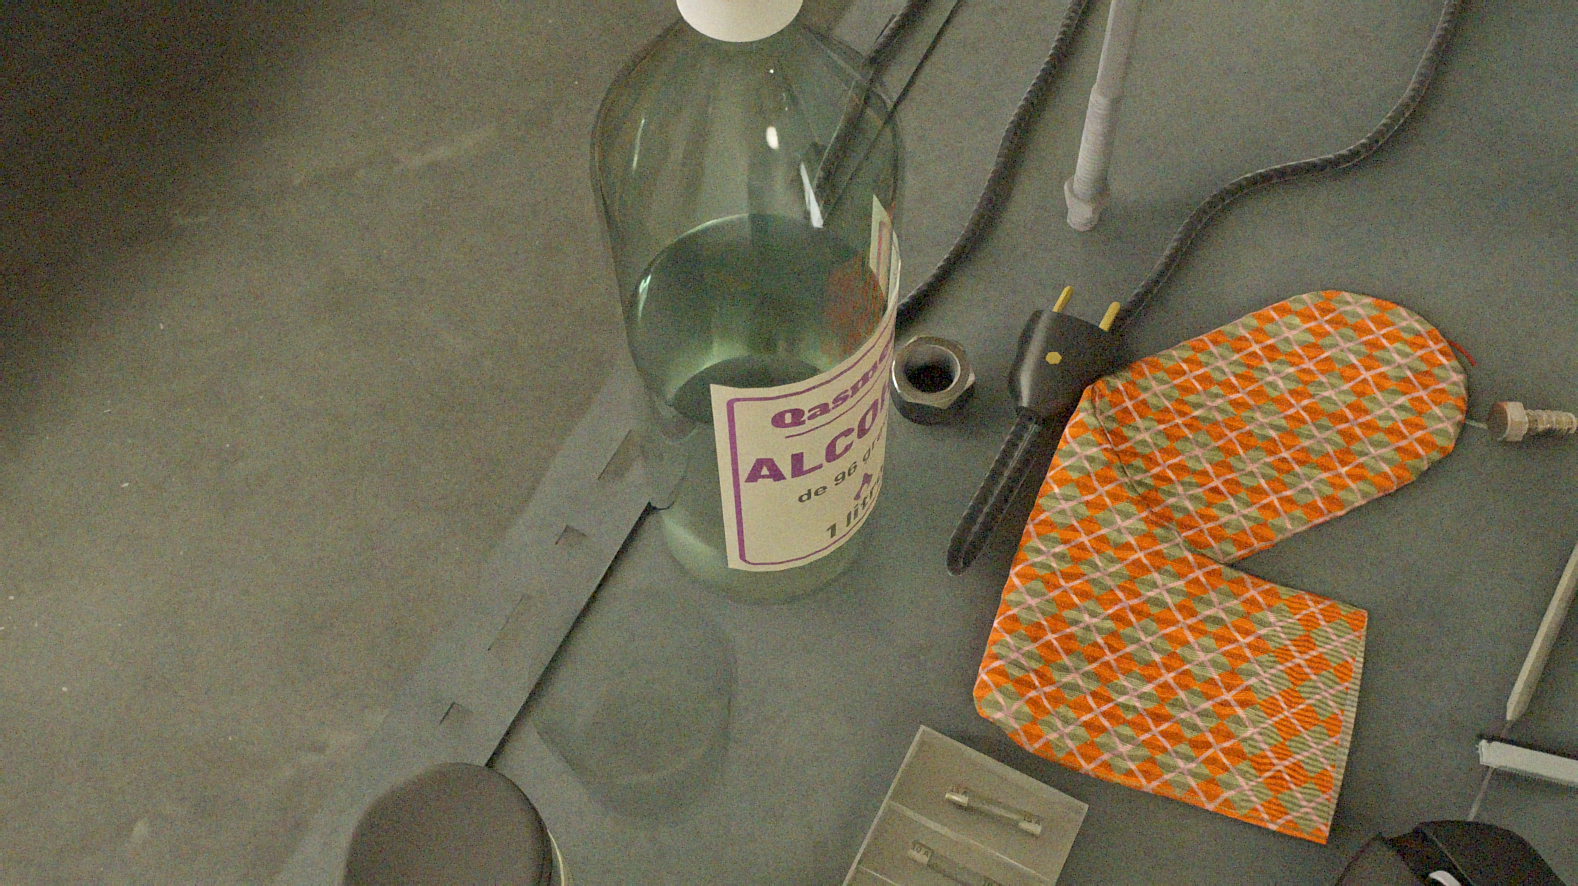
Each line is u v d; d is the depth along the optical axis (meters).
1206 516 0.634
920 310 0.687
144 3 1.842
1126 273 0.692
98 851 1.414
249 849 1.410
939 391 0.669
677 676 0.616
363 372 1.620
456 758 0.603
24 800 1.437
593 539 0.641
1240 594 0.619
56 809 1.432
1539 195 0.702
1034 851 0.582
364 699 1.466
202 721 1.462
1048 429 0.653
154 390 1.618
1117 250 0.697
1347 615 0.615
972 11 0.759
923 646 0.619
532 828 0.514
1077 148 0.722
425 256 1.680
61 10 1.840
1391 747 0.596
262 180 1.730
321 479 1.567
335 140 1.751
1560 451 0.648
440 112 1.764
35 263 1.689
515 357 1.622
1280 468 0.643
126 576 1.528
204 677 1.481
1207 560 0.621
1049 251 0.698
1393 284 0.685
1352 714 0.600
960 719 0.605
